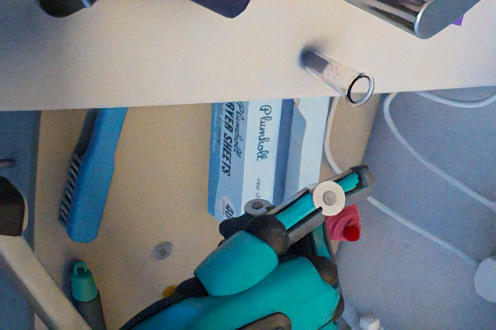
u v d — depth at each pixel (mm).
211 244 802
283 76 527
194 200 760
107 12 405
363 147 935
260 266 206
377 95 917
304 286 209
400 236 922
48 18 377
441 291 879
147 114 678
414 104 907
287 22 511
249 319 196
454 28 652
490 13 683
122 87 430
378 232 947
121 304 731
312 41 535
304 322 208
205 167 756
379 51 592
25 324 693
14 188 151
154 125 689
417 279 904
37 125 597
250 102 686
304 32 526
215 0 408
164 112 692
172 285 778
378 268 947
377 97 918
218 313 192
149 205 717
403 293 919
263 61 508
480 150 843
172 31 444
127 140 671
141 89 442
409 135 912
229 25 475
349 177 237
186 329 185
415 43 621
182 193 745
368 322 703
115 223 691
